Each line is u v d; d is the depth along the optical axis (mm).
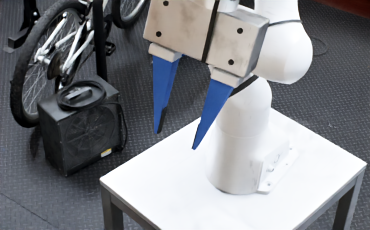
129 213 1329
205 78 3179
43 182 2559
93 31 3015
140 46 3414
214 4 621
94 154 2645
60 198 2488
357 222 2403
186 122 2893
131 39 3471
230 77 655
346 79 3195
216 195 1326
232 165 1302
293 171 1389
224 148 1292
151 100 3024
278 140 1347
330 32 3575
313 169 1394
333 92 3101
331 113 2963
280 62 1103
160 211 1287
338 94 3088
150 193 1328
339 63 3314
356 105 3017
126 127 2658
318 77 3204
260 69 1131
